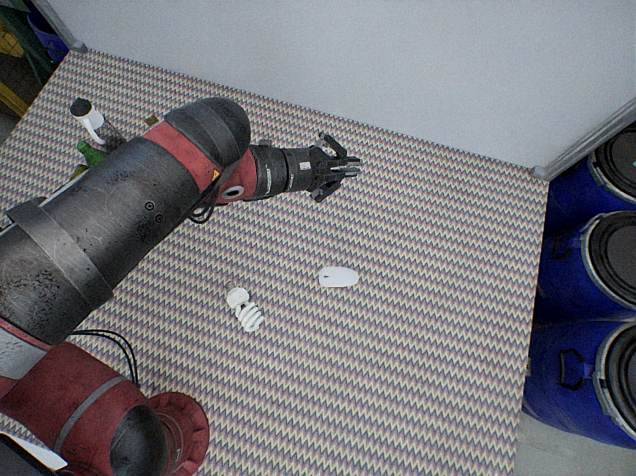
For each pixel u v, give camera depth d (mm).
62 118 1153
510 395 874
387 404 870
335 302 952
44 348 269
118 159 311
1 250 252
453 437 845
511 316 937
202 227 1025
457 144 1087
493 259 988
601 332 1082
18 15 1828
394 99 1000
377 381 887
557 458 1536
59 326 267
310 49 933
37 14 1521
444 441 843
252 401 874
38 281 252
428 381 886
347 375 892
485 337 920
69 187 293
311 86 1061
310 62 975
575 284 1276
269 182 541
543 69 775
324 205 1045
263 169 529
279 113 1154
